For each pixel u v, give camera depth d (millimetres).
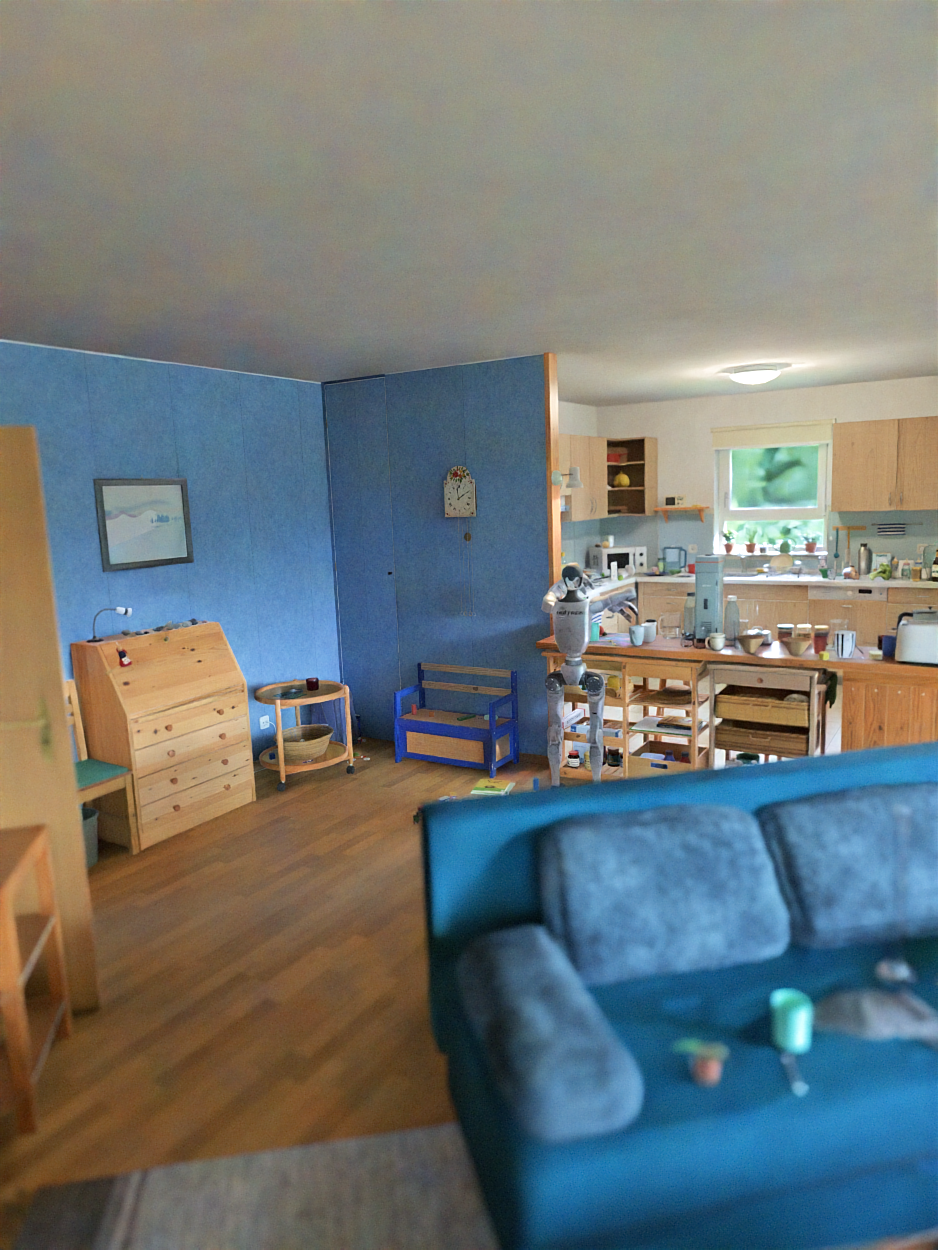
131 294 3248
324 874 3959
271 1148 2295
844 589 6995
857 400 7251
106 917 3626
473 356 5037
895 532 7197
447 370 5346
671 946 2208
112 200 2246
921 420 6723
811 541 7624
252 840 4390
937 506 6756
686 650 4561
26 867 2480
